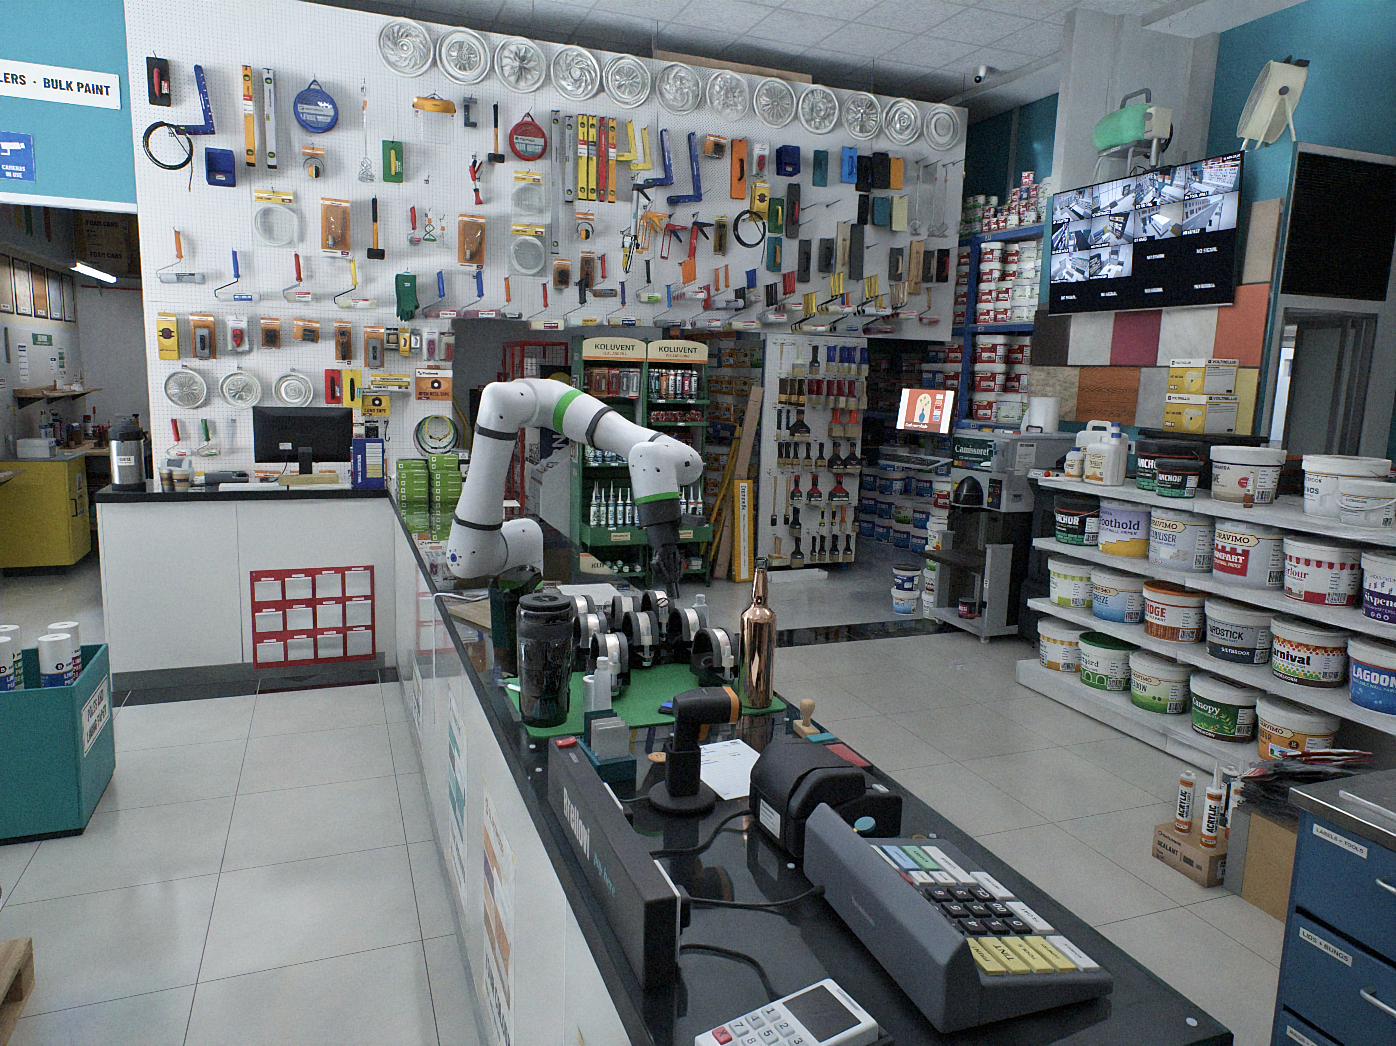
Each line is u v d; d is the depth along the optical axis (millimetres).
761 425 7731
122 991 2553
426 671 3563
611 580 3108
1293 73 5310
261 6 5977
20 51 5574
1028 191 7829
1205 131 6772
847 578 7950
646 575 7257
